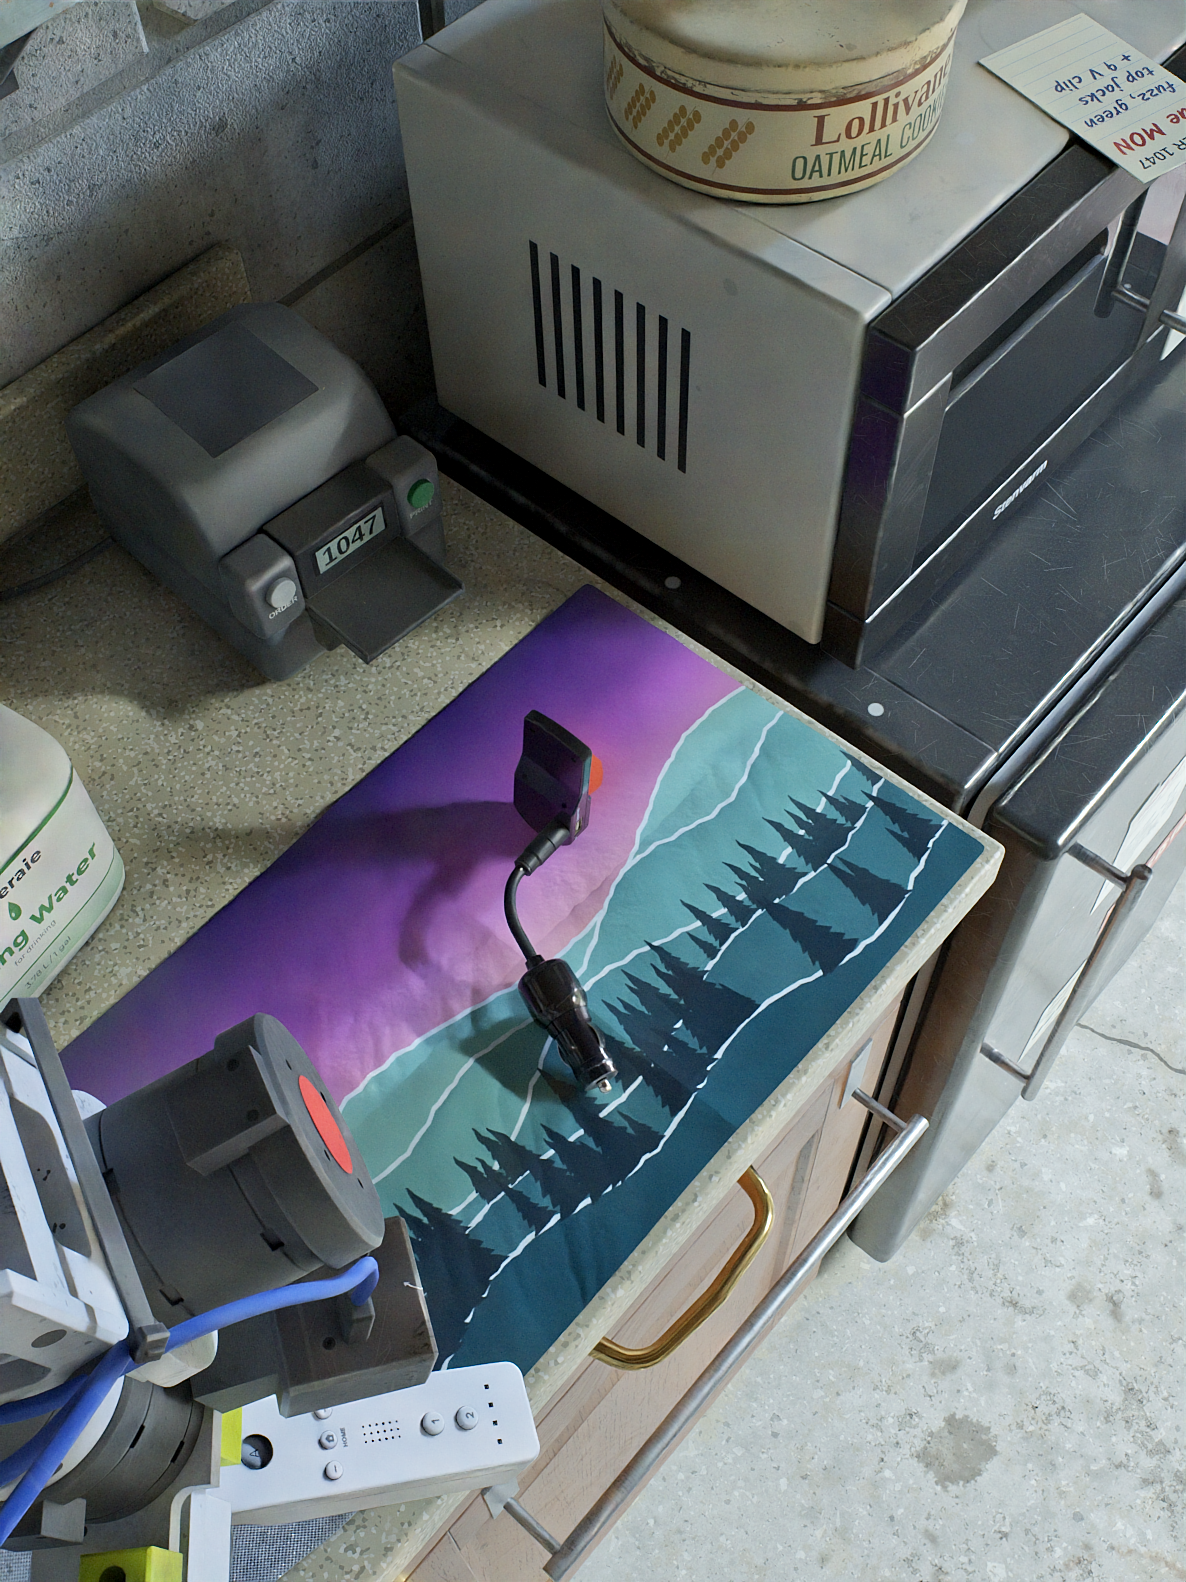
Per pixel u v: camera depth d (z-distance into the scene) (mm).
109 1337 330
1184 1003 1799
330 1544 696
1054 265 858
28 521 1009
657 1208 770
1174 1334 1610
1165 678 1007
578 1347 741
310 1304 444
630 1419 1167
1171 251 1001
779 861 869
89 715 933
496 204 928
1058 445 1049
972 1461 1551
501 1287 751
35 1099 364
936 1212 1681
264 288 1082
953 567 1023
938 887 858
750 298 834
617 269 892
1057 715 1009
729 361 878
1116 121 864
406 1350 442
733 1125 789
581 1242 762
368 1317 427
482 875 869
